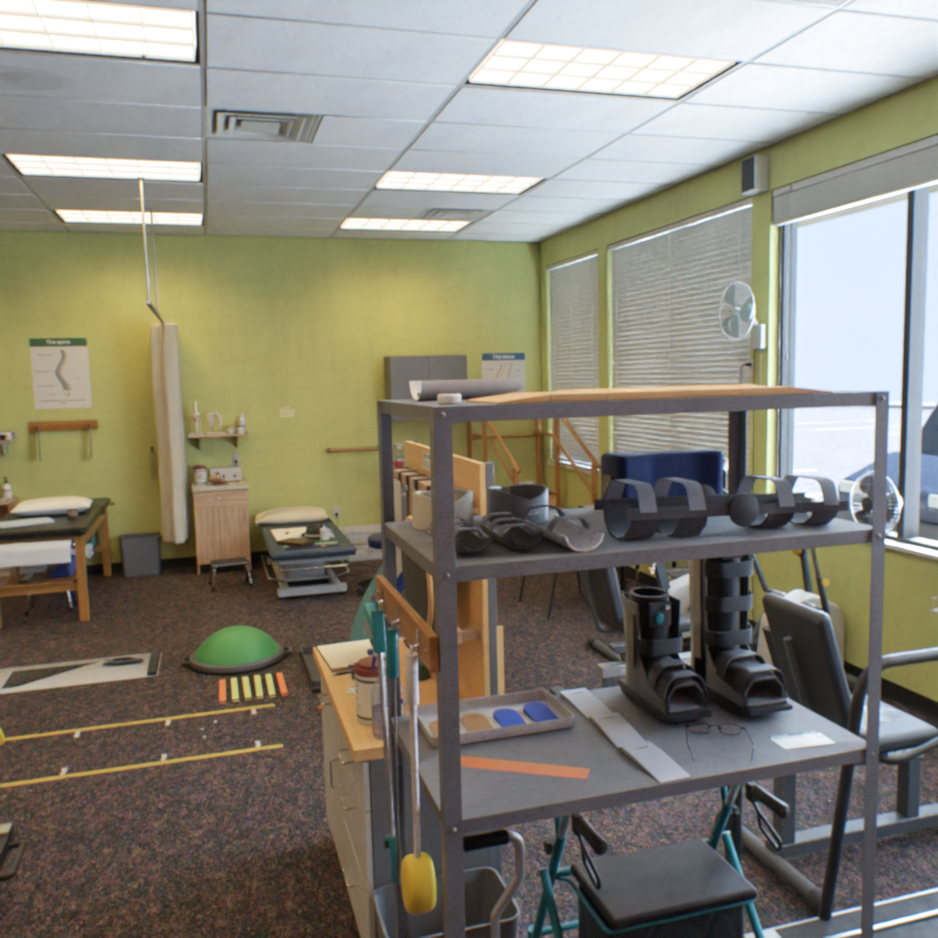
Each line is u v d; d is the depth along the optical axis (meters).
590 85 4.402
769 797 2.148
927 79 4.339
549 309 9.348
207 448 8.610
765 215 5.641
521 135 5.164
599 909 2.106
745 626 2.276
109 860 3.368
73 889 3.181
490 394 1.960
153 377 8.002
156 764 4.201
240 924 2.953
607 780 1.813
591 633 6.137
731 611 2.206
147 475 8.472
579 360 8.678
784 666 3.287
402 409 1.835
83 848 3.460
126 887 3.185
